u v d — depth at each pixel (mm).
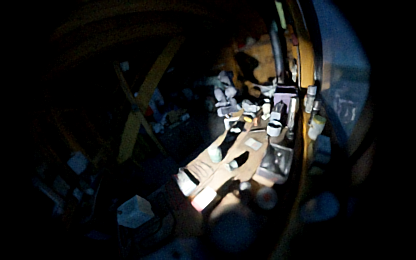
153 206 376
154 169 1765
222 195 366
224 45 3878
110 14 357
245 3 780
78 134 989
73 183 437
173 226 266
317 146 177
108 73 2771
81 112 1205
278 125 573
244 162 488
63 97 673
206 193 334
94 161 1075
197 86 3724
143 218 275
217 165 540
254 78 3143
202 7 957
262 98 1207
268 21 780
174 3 689
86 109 1439
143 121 1566
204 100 3393
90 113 1731
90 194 461
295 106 450
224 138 748
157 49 2190
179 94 4342
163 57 1622
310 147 228
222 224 156
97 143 1579
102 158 1502
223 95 770
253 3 876
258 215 194
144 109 1629
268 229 140
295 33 344
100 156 1346
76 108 1027
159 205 371
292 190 194
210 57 5812
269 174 278
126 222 215
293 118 420
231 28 1607
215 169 518
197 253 107
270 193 232
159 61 1595
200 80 3424
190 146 1849
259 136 619
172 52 1709
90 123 1412
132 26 879
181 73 9658
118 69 1083
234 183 401
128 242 163
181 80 10434
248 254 98
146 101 1625
